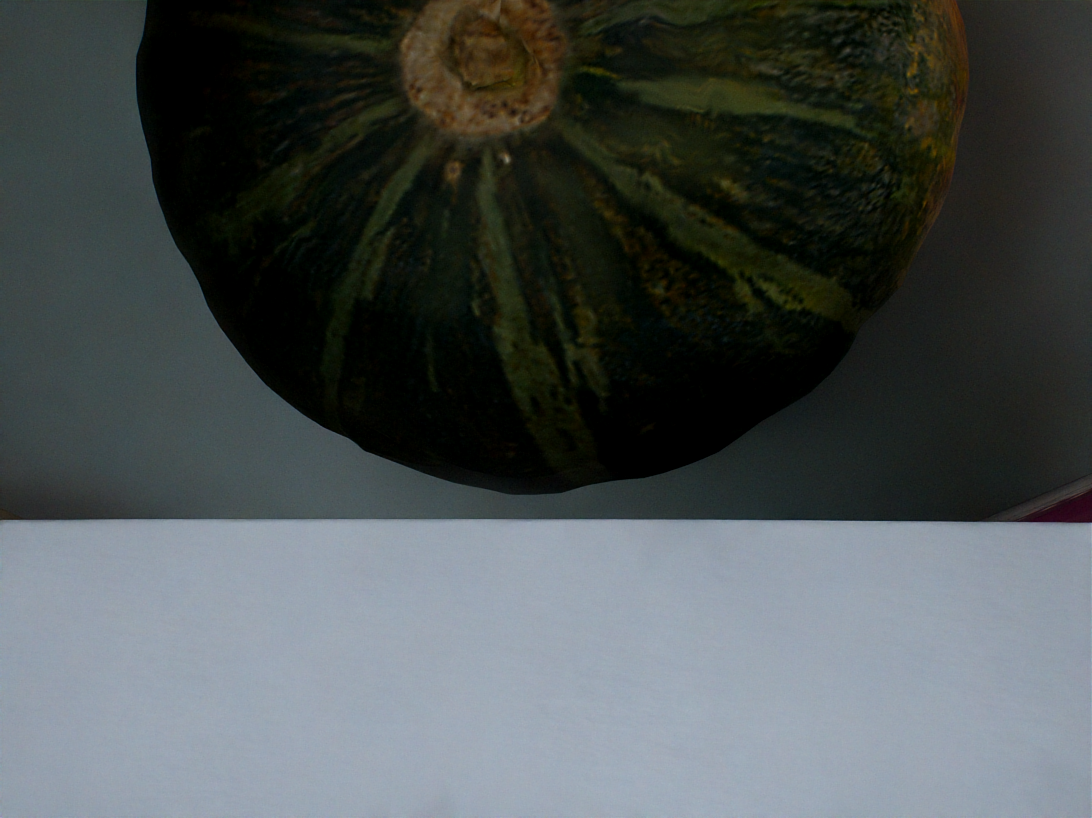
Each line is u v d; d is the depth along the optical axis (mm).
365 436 258
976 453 290
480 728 56
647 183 239
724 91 237
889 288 255
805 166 239
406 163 243
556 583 64
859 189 243
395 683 58
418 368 247
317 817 52
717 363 246
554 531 67
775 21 237
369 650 60
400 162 243
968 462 290
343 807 52
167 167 257
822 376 256
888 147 243
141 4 313
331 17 245
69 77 316
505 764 54
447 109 243
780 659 59
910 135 245
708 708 57
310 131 246
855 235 245
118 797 53
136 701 57
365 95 244
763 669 59
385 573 64
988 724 56
